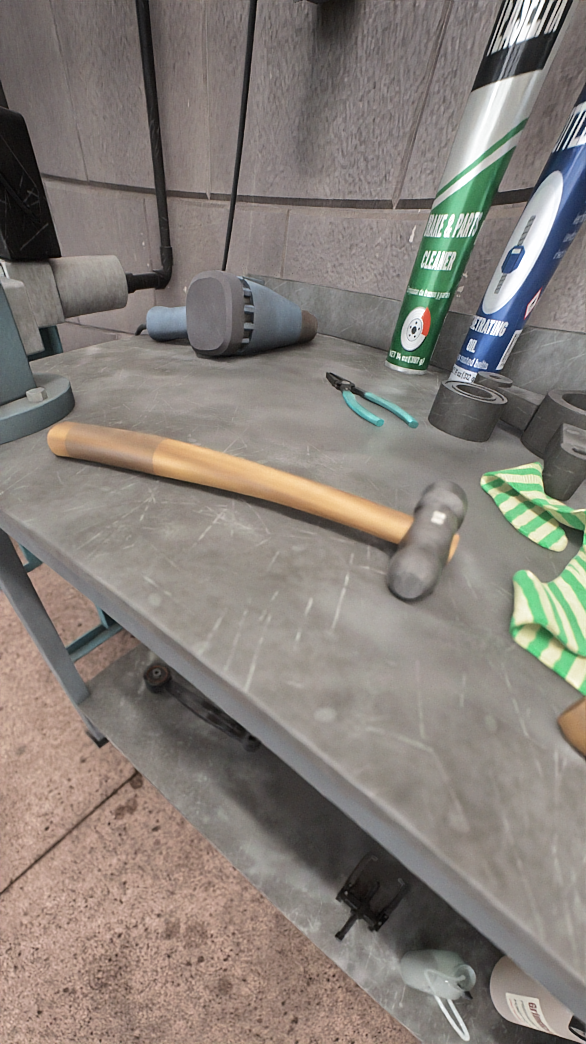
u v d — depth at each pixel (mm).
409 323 381
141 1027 815
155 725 930
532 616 168
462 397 283
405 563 170
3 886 951
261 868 780
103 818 1046
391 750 148
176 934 915
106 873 978
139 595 185
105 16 508
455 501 190
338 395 350
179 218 553
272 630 175
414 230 398
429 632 179
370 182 403
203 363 400
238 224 505
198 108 475
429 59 356
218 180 494
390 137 382
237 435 281
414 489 249
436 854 131
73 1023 811
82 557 199
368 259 436
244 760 892
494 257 373
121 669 1008
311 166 427
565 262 350
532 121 335
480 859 128
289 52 407
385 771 144
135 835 1026
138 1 455
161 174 517
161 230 555
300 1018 831
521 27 276
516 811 137
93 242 683
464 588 197
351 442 284
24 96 633
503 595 197
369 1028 819
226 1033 815
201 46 452
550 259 314
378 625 179
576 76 321
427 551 167
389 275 433
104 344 463
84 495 232
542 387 398
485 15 335
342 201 424
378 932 724
